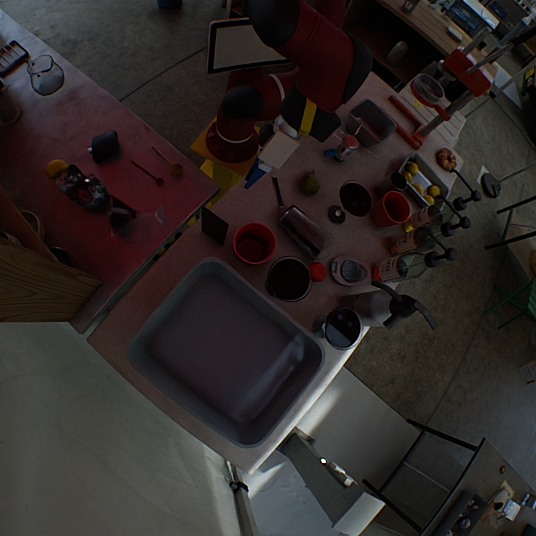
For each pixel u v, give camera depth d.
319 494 0.930
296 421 0.732
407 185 0.905
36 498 0.296
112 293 0.694
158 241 0.742
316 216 0.846
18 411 0.405
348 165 0.906
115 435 0.650
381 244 0.878
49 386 0.601
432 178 0.952
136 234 0.732
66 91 0.754
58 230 0.687
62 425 0.530
